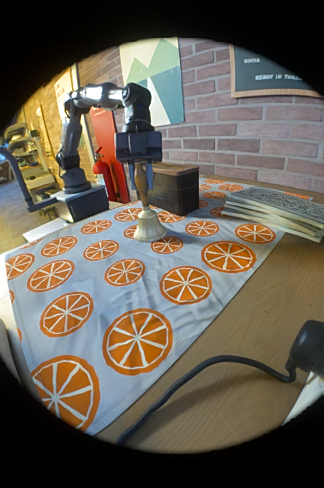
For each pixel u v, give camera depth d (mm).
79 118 539
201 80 726
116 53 946
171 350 205
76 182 755
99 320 246
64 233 483
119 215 555
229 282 289
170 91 850
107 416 150
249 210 456
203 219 487
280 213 393
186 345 209
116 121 1270
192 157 960
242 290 274
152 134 346
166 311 252
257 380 170
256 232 411
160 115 968
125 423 145
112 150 1450
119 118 1231
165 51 745
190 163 989
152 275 316
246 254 346
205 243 389
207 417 147
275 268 308
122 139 342
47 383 173
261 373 175
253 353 194
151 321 240
